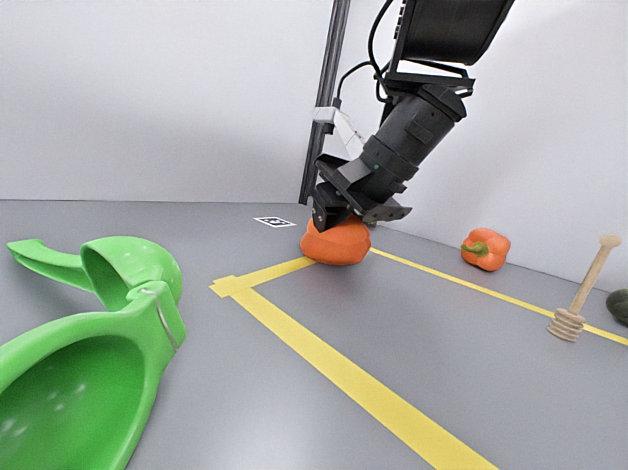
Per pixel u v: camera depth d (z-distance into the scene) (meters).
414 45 0.176
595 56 0.407
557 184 0.446
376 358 0.147
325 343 0.151
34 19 0.283
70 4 0.301
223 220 0.406
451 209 0.561
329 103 0.744
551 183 0.451
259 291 0.199
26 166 0.310
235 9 0.467
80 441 0.074
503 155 0.493
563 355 0.189
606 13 0.396
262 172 0.649
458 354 0.166
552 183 0.451
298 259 0.289
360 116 0.693
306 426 0.099
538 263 0.471
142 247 0.114
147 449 0.082
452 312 0.227
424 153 0.205
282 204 0.726
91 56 0.329
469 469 0.095
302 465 0.086
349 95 0.710
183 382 0.108
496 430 0.114
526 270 0.462
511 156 0.486
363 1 0.662
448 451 0.100
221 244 0.291
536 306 0.284
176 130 0.444
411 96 0.192
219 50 0.465
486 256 0.393
